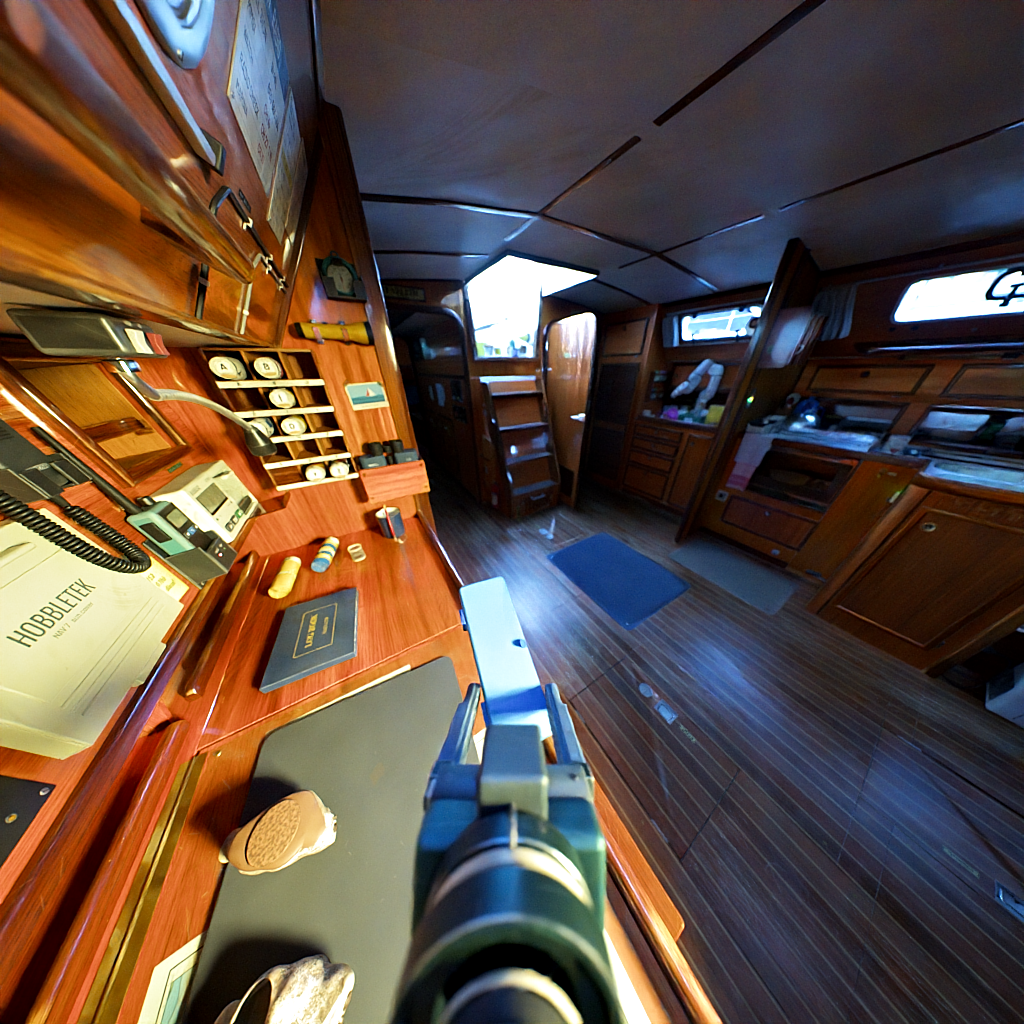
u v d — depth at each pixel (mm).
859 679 1290
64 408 488
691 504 2086
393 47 466
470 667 526
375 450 827
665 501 2730
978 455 1392
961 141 778
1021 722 1099
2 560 236
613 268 1761
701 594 1778
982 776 983
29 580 257
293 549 877
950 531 1135
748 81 610
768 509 1959
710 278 1775
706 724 1133
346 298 660
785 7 482
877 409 1956
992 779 976
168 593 416
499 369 2421
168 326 314
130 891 302
